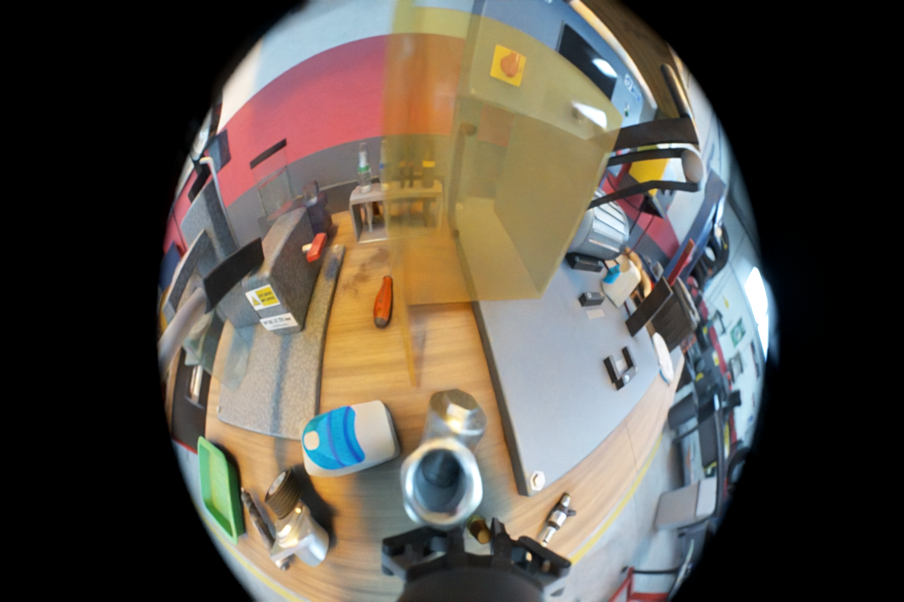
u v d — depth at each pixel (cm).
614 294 33.8
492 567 5.8
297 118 16.7
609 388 22.9
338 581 6.8
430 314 27.6
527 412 19.5
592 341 27.1
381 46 13.7
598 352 26.2
